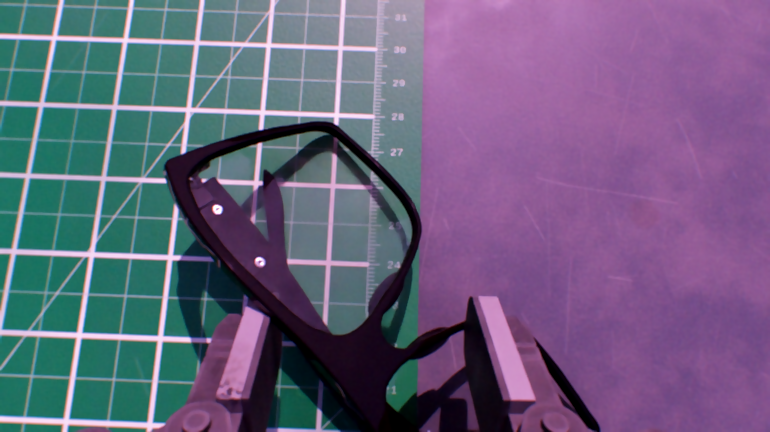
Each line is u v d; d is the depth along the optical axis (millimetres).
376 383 121
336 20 182
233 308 160
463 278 165
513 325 128
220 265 126
